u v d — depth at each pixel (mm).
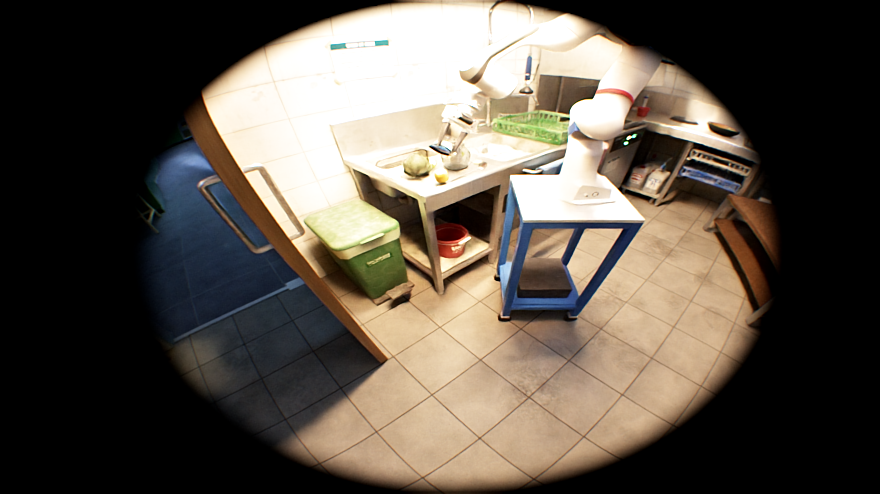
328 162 1372
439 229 1678
